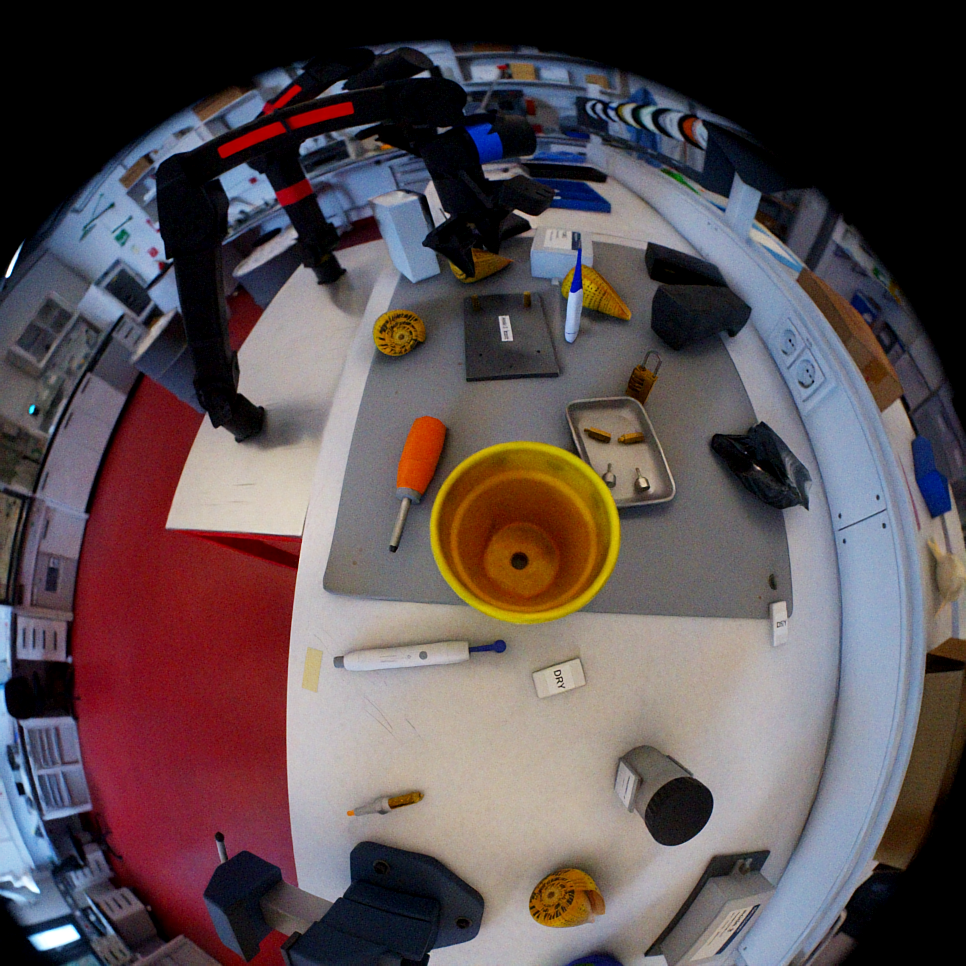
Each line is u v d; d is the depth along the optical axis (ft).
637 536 0.784
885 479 0.302
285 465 1.337
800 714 0.580
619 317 0.855
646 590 0.761
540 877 0.694
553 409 0.883
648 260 0.847
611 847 0.669
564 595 0.593
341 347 1.408
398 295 1.114
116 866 5.033
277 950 3.497
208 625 4.661
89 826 5.681
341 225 5.933
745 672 0.664
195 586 4.862
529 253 1.030
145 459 6.216
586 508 0.598
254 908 0.520
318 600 0.950
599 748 0.733
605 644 0.772
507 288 1.005
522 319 0.935
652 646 0.743
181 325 3.655
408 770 0.823
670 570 0.753
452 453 0.924
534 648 0.808
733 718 0.653
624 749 0.717
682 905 0.548
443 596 0.868
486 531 0.787
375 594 0.901
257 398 1.485
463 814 0.774
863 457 0.384
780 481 0.570
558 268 0.908
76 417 5.331
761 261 0.457
